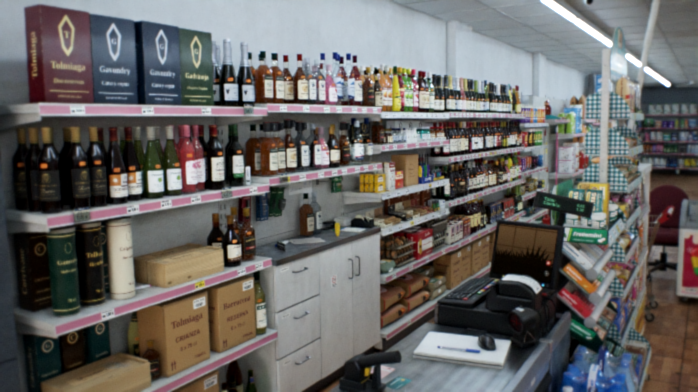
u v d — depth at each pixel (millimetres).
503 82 7578
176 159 2545
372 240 3987
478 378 1864
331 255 3563
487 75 7037
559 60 9864
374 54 4707
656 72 12191
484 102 5875
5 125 2115
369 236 3949
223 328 2798
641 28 6469
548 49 8344
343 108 3600
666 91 17672
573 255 2621
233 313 2850
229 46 2802
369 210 4588
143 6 2799
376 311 4081
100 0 2599
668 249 7358
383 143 4233
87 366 2394
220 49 3251
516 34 6882
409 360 2018
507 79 7718
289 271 3214
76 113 2090
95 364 2414
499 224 2584
